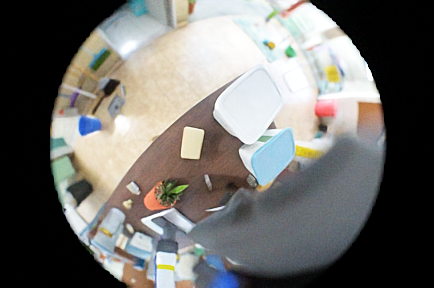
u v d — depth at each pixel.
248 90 0.160
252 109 0.171
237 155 0.302
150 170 0.230
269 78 0.168
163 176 0.245
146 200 0.191
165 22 0.477
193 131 0.215
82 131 0.373
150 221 0.246
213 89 0.941
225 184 0.315
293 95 1.333
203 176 0.283
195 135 0.219
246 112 0.169
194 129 0.215
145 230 0.261
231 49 0.868
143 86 0.714
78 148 0.450
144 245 0.207
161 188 0.203
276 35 0.955
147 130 0.833
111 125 0.669
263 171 0.218
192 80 0.856
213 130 0.261
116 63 0.457
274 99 0.183
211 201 0.316
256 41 0.905
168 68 0.747
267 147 0.201
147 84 0.723
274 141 0.205
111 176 0.753
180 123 0.230
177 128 0.231
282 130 0.217
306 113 1.571
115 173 0.772
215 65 0.878
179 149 0.244
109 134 0.677
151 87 0.746
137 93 0.710
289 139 0.227
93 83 0.345
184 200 0.282
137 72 0.643
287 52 1.024
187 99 0.890
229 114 0.160
